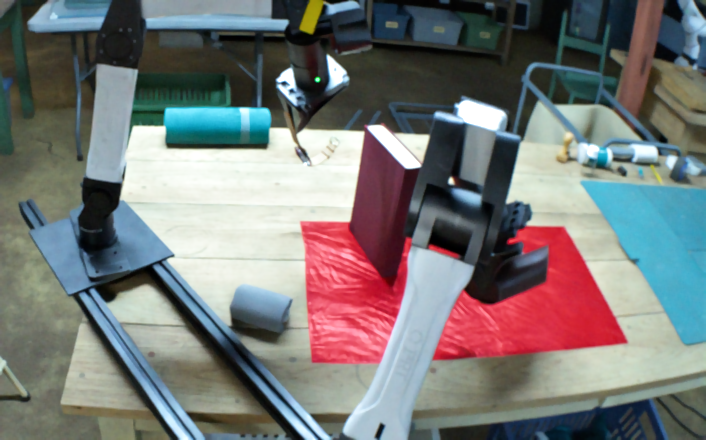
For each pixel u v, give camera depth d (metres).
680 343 0.755
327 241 1.089
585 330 0.832
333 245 1.078
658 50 3.512
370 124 3.211
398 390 0.510
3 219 2.627
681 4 2.232
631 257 0.952
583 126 1.964
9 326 2.087
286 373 0.845
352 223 1.094
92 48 4.376
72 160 3.018
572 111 1.984
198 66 3.976
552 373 0.773
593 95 2.553
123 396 0.829
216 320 0.902
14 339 2.034
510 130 3.149
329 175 1.275
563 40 2.754
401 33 4.051
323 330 0.908
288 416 0.747
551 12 4.573
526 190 1.195
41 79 3.931
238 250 1.084
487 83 3.733
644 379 0.716
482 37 3.946
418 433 1.377
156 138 1.441
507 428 1.265
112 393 0.834
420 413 0.768
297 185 1.248
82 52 4.317
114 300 0.993
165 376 0.856
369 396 0.527
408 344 0.509
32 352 1.982
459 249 0.499
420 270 0.507
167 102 3.241
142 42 0.833
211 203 1.209
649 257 0.955
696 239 0.980
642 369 0.734
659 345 0.765
